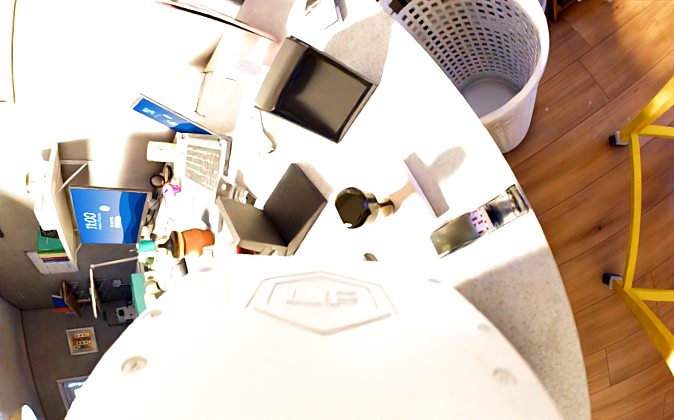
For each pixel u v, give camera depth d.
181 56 0.652
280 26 0.442
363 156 0.324
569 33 0.547
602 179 0.552
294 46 0.247
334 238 0.360
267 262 0.098
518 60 0.554
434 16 0.540
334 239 0.360
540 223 0.713
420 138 0.272
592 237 0.582
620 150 0.494
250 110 0.494
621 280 0.450
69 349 1.878
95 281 1.869
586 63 0.531
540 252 0.191
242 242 0.322
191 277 0.078
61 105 0.525
